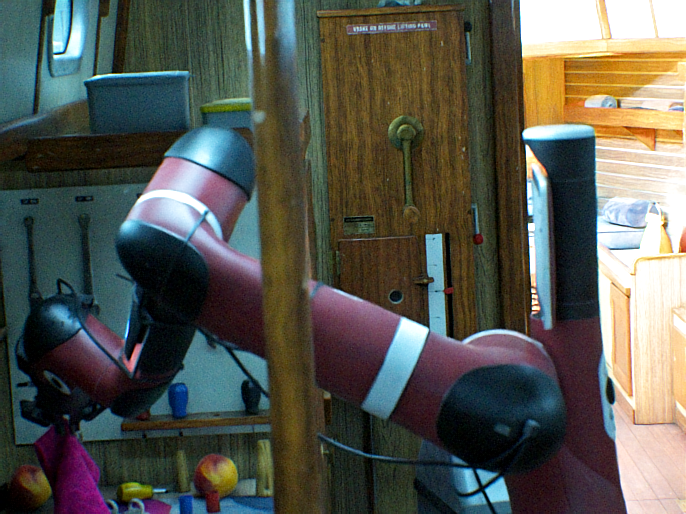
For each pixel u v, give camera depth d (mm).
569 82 8644
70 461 2511
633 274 6773
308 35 3996
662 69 7845
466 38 3955
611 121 7888
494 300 4081
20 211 2854
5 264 2866
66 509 2492
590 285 1987
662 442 6562
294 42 1363
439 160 3906
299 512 1399
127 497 2778
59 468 2520
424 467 3772
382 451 4129
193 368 2891
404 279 3931
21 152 2786
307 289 1388
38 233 2859
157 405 2899
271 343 1387
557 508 1997
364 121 3893
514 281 4039
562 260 1974
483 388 1800
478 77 4010
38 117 2961
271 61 1351
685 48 6877
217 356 2888
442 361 1804
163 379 2172
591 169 1976
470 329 3958
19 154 2770
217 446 2918
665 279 6776
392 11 3855
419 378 1795
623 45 7324
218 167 1897
